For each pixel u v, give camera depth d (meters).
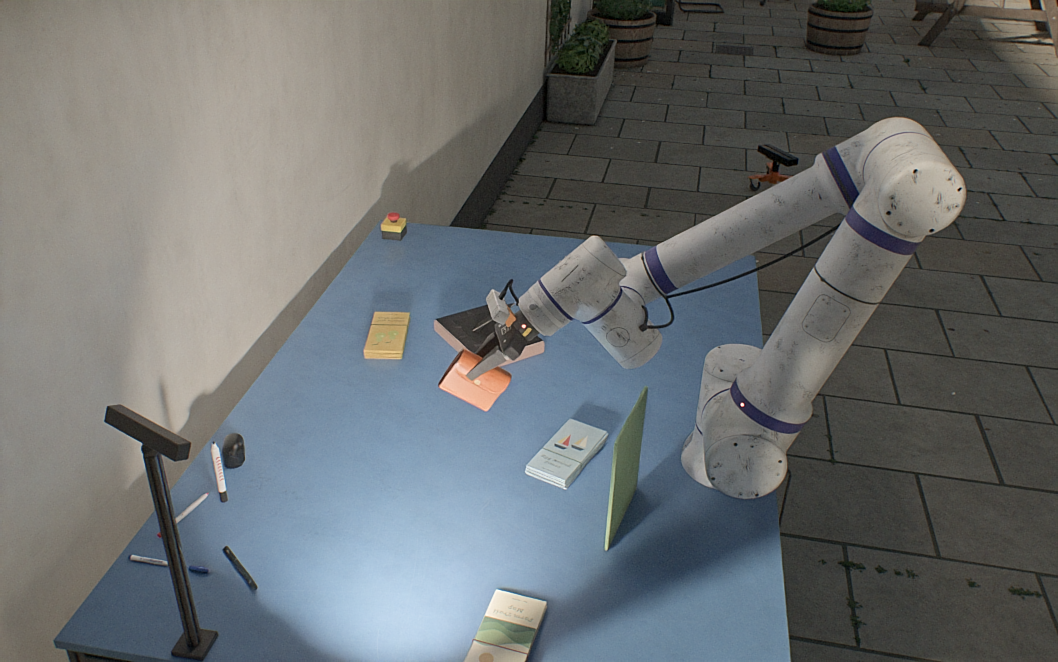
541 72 6.676
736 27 9.811
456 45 4.325
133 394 2.043
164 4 1.981
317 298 3.024
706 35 9.465
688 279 1.822
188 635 1.623
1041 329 4.378
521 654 1.622
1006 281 4.804
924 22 10.211
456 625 1.700
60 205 1.730
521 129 6.139
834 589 2.922
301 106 2.724
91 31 1.757
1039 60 8.842
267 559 1.834
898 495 3.321
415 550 1.864
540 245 3.114
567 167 6.113
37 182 1.662
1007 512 3.253
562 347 2.551
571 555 1.861
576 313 1.724
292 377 2.395
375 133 3.379
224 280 2.390
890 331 4.333
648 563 1.846
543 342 2.504
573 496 2.016
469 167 4.869
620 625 1.707
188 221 2.182
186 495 1.993
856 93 7.751
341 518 1.941
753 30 9.705
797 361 1.696
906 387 3.927
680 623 1.714
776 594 1.781
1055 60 8.854
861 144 1.660
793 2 11.029
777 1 11.062
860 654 2.703
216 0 2.186
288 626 1.690
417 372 2.428
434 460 2.113
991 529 3.176
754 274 2.959
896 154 1.533
